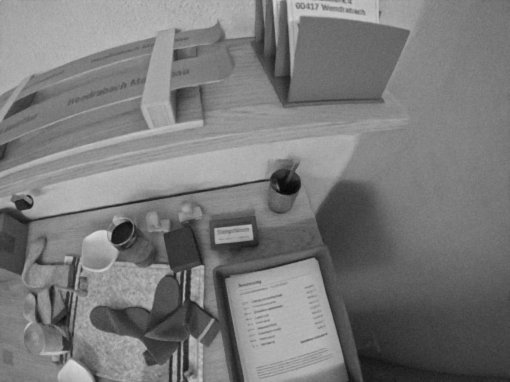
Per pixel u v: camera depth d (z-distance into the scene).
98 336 0.415
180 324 0.433
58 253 0.520
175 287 0.476
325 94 0.195
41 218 0.594
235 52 0.260
